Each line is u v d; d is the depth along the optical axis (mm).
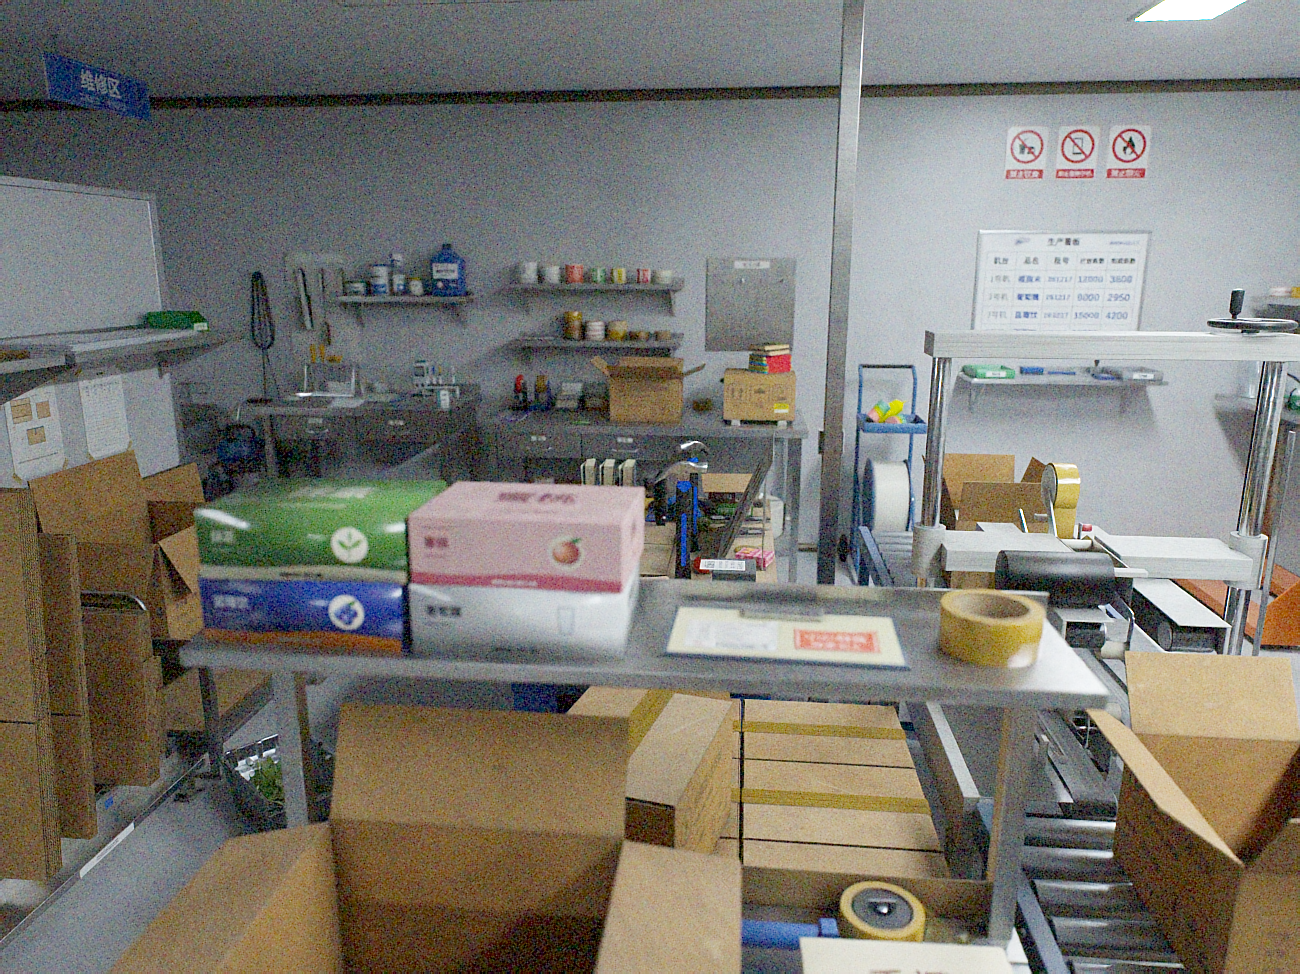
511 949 1042
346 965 1071
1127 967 1237
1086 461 4818
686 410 4798
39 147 5011
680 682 931
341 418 4561
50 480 2729
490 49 3740
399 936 1054
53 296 2914
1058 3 3070
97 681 2443
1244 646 3809
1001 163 4526
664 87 4535
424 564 959
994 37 3529
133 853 2460
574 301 4903
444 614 967
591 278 4742
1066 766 1732
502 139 4747
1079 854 1475
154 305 3411
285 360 5148
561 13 3202
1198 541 1992
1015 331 1902
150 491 3349
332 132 4828
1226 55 3824
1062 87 4411
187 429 5307
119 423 3234
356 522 955
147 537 3147
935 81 4375
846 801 1682
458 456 5173
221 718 2939
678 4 3089
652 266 4817
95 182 5024
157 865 2411
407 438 4549
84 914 2229
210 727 2784
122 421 3249
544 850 1007
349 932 1060
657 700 1596
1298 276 4505
